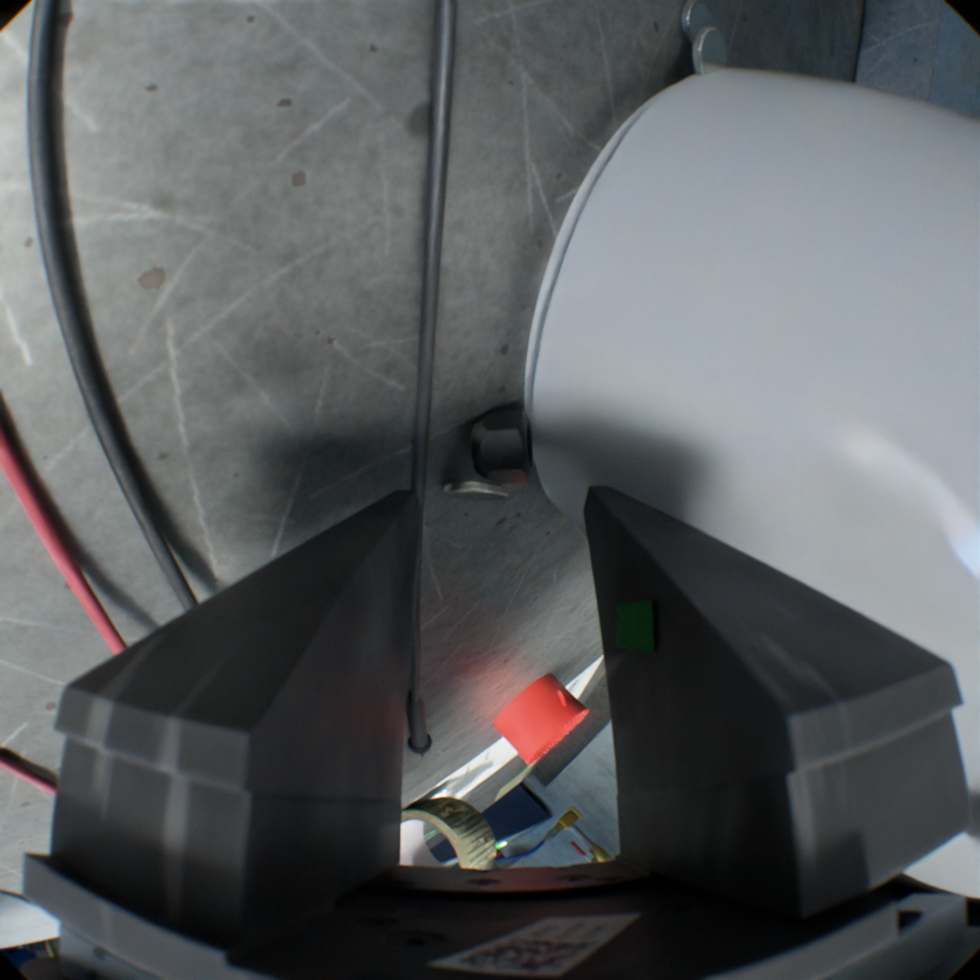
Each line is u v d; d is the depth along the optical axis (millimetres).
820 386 66
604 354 104
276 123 55
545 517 205
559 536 228
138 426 70
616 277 96
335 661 53
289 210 67
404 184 78
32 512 57
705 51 80
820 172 60
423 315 99
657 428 97
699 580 58
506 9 61
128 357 62
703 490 92
